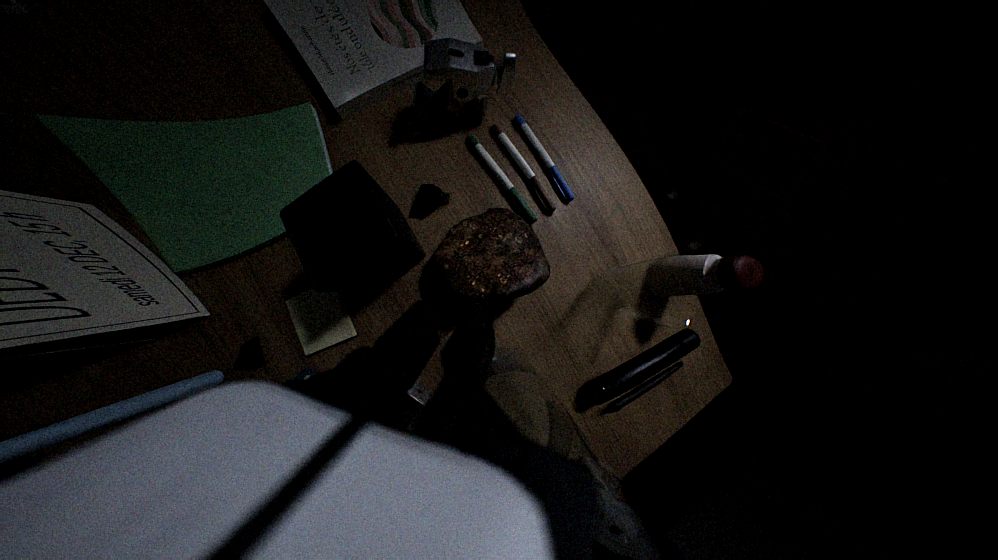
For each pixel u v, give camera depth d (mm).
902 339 1250
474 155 247
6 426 203
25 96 206
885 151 1248
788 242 1203
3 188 204
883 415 1233
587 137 262
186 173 204
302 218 153
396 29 218
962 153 1274
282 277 223
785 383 1190
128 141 201
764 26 1179
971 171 1278
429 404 54
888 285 1207
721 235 1152
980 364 698
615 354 262
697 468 1119
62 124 199
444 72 168
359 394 72
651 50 462
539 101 256
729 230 1160
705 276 187
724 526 947
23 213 188
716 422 1140
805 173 1102
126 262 197
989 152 1282
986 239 1283
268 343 220
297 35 207
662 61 457
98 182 208
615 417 263
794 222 1207
